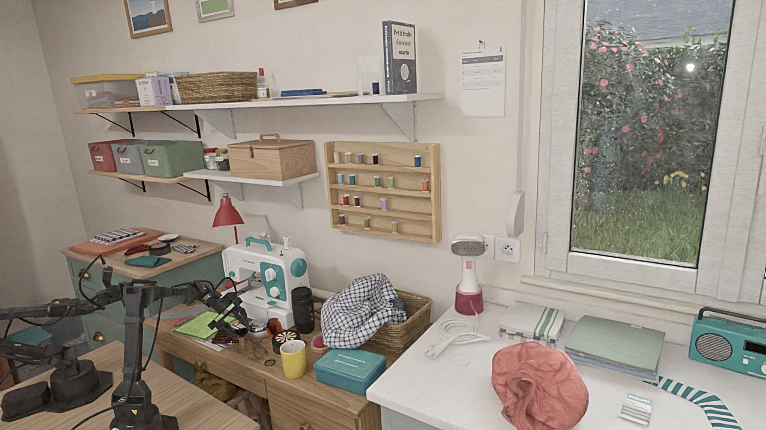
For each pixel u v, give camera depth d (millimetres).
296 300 1628
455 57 1433
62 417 1387
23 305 3002
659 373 1143
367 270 1863
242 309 1629
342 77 1692
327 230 1932
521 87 1319
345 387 1338
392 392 1126
